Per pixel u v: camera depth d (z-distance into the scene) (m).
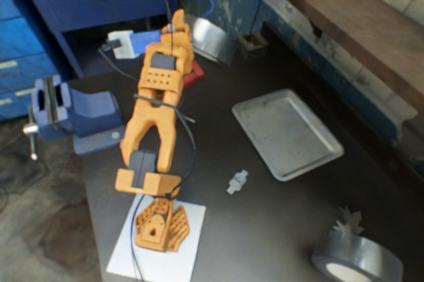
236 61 0.795
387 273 0.346
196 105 0.674
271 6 0.802
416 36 0.417
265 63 0.800
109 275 0.430
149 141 0.596
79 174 1.454
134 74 0.727
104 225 0.478
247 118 0.657
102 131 0.586
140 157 0.279
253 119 0.657
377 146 0.588
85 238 1.257
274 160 0.588
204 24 0.414
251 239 0.482
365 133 0.607
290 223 0.505
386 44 0.396
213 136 0.618
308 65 0.715
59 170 1.459
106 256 0.447
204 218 0.499
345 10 0.452
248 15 0.942
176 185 0.359
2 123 1.614
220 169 0.566
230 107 0.678
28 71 1.374
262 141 0.617
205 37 0.419
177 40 0.364
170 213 0.428
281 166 0.579
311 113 0.653
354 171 0.588
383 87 0.547
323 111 0.694
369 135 0.598
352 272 0.432
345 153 0.616
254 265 0.456
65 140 1.580
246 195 0.534
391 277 0.346
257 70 0.777
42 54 1.334
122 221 0.484
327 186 0.560
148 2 1.373
